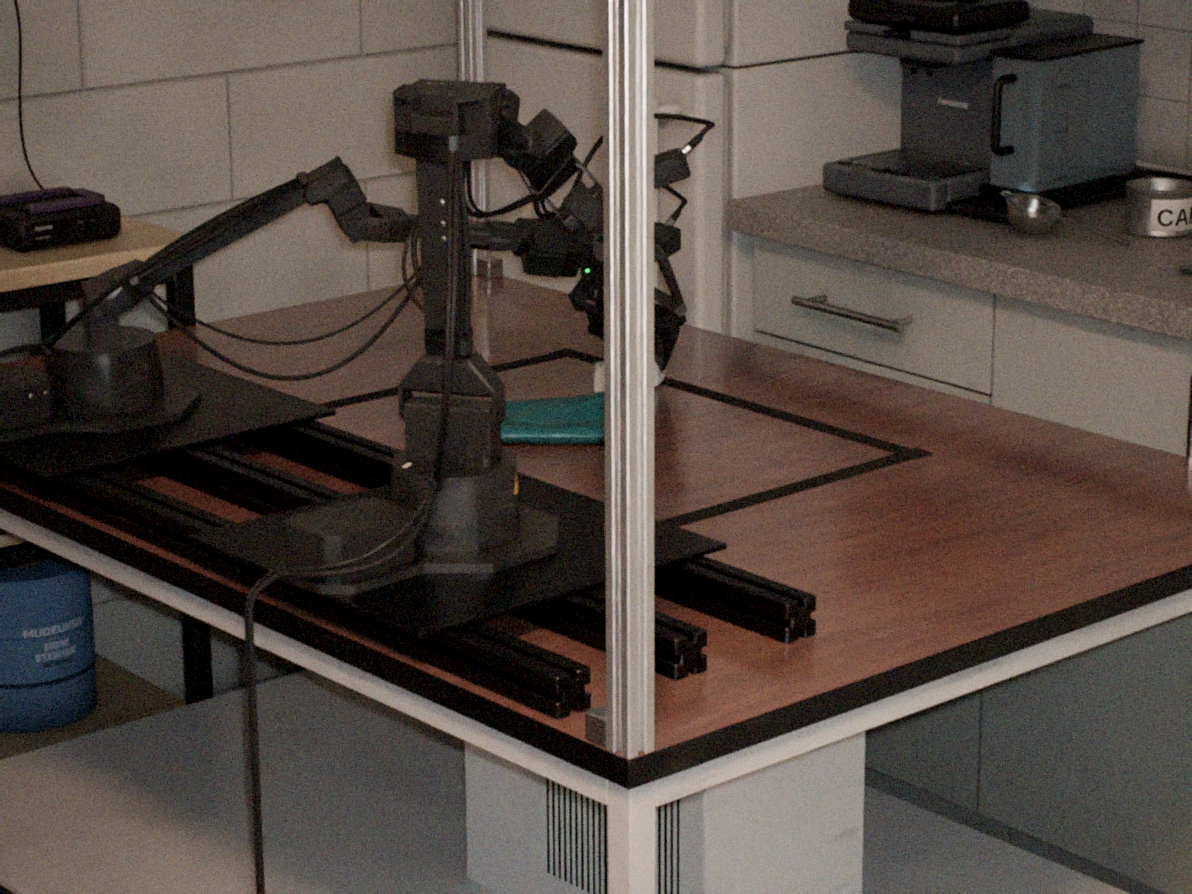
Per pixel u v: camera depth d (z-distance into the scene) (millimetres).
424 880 3437
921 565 2898
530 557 2776
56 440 3185
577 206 3017
